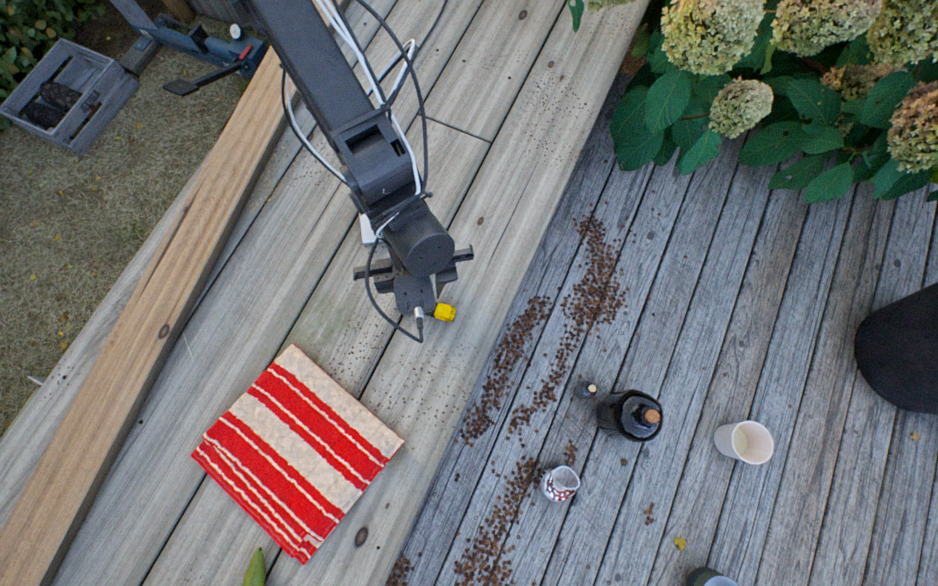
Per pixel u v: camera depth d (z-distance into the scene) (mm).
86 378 643
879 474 961
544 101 797
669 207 1140
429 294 507
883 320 966
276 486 609
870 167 901
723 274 1089
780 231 1119
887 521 935
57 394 663
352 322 688
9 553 581
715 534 936
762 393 1010
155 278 684
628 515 943
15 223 1923
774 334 1048
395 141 441
